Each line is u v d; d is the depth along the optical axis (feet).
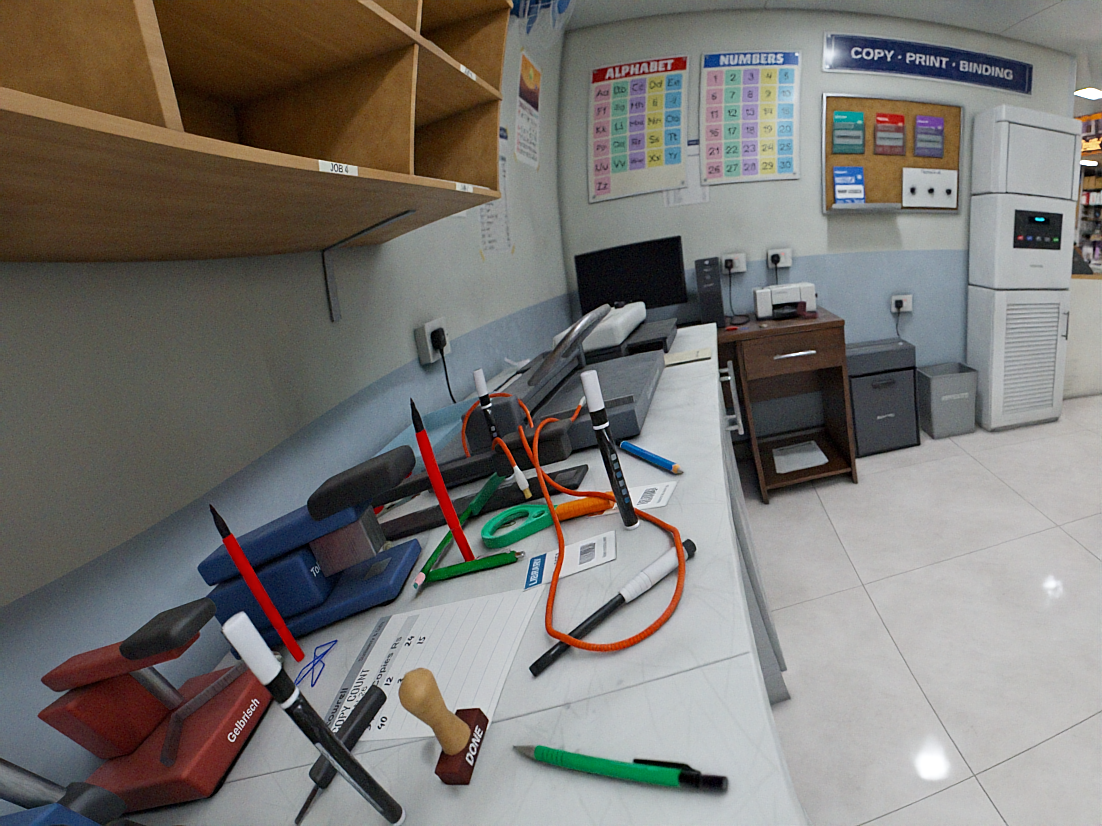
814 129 6.143
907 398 8.168
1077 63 7.947
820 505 6.782
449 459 1.250
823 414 8.466
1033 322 8.763
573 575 0.991
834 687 4.103
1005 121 6.690
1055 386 9.648
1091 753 3.707
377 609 0.688
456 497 1.248
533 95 2.921
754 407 7.711
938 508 6.886
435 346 1.868
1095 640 4.838
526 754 0.552
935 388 8.479
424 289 1.760
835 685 4.123
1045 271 8.362
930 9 5.568
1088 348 11.144
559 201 4.533
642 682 0.767
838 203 6.780
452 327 2.226
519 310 3.560
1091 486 7.697
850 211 7.044
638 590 0.949
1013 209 7.495
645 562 1.073
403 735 0.463
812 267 7.211
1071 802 3.324
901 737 3.731
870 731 3.749
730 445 4.232
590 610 0.899
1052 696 4.208
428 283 1.801
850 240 7.331
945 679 4.305
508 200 2.961
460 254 2.210
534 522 1.112
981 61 6.789
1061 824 3.166
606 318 2.831
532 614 0.850
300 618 0.458
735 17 4.557
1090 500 7.309
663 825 0.546
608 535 1.149
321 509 0.513
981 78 6.959
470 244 2.353
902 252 7.894
